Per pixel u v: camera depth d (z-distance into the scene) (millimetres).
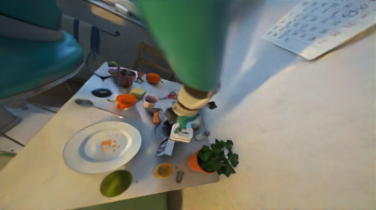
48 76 280
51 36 327
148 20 74
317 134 289
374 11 266
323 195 252
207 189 518
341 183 239
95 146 358
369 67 256
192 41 82
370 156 222
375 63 251
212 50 95
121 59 1089
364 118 241
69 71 334
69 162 300
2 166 566
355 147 238
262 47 516
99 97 489
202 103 224
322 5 359
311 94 324
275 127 372
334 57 309
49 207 249
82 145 342
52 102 990
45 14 299
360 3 290
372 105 238
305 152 297
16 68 241
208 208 483
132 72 590
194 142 552
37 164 283
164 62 1165
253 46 563
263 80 460
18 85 236
